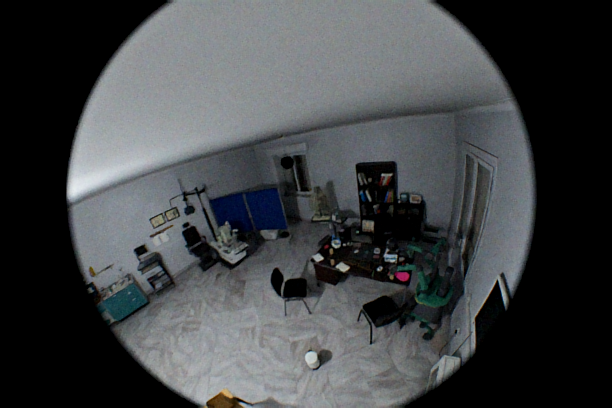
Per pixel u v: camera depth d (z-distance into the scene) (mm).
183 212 4489
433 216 3620
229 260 3955
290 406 1289
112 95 163
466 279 1632
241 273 4096
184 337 2332
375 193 4223
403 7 130
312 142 4924
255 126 1176
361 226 4661
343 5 137
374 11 146
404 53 275
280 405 1308
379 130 3721
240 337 2390
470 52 216
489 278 1042
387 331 2058
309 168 5304
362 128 3942
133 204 3347
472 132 1754
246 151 6234
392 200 3883
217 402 916
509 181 889
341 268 2719
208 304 3168
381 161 3974
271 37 191
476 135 1614
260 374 1751
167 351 1987
